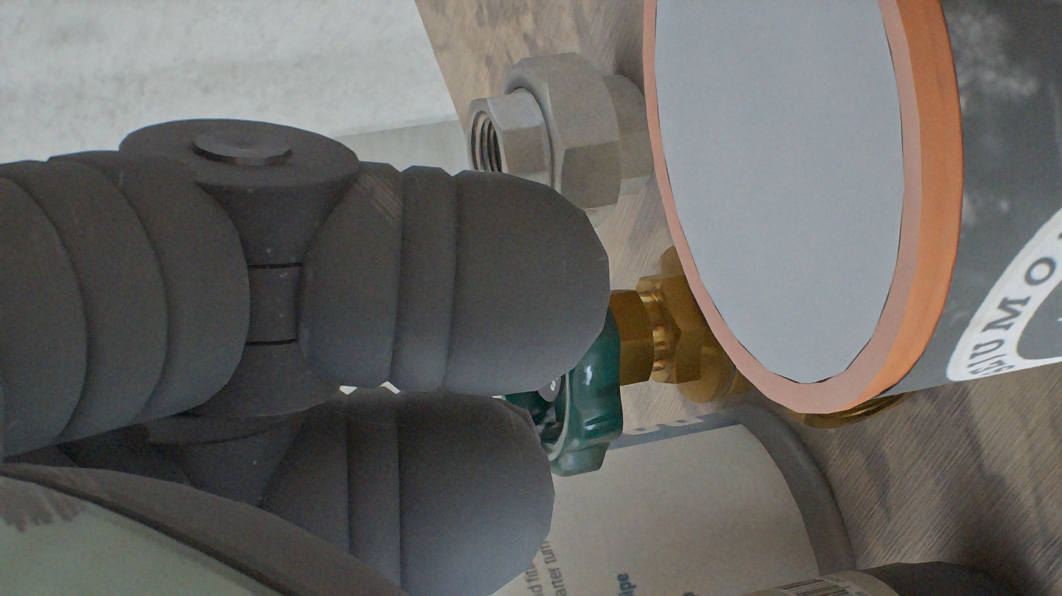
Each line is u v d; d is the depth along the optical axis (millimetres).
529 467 185
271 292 164
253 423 179
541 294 167
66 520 87
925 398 464
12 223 149
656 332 444
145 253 155
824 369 293
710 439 520
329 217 165
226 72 1220
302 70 1238
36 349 148
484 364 169
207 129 173
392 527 181
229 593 85
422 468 181
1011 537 443
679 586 492
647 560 492
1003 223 270
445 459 181
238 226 162
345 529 181
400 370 169
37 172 155
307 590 87
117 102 1204
